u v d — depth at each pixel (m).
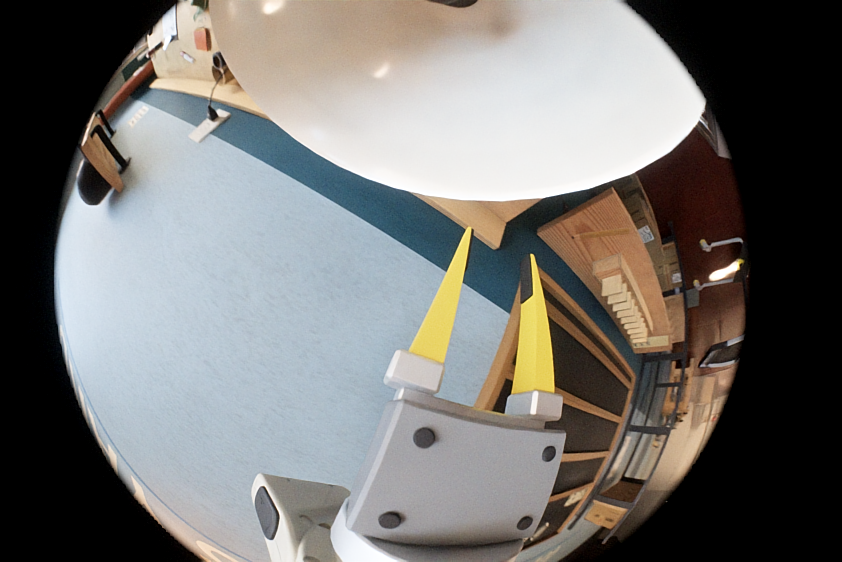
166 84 0.243
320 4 0.077
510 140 0.121
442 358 0.074
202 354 0.230
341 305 0.316
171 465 0.114
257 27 0.067
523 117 0.113
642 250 0.278
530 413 0.063
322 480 0.230
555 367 0.384
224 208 0.292
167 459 0.116
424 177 0.147
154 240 0.229
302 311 0.298
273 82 0.118
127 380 0.131
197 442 0.174
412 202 0.392
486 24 0.094
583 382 0.405
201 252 0.265
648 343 0.456
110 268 0.158
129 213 0.202
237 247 0.288
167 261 0.236
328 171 0.362
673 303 0.489
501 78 0.118
